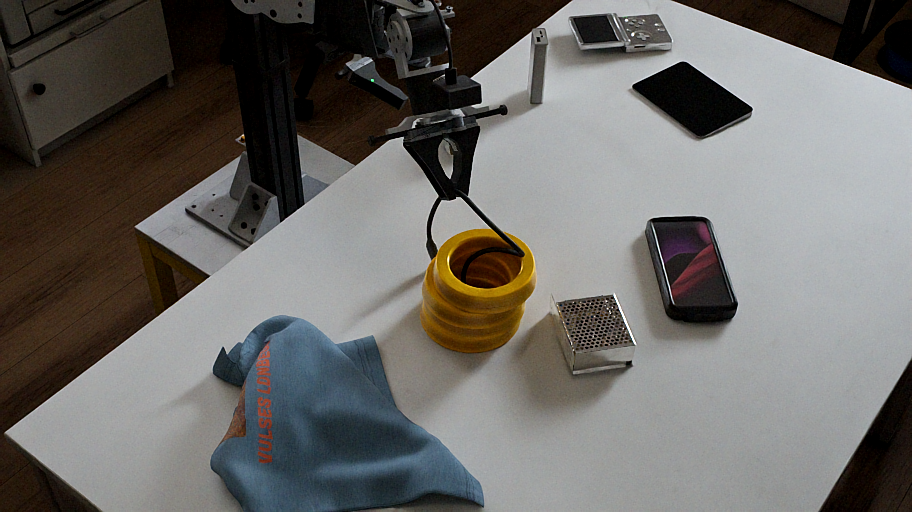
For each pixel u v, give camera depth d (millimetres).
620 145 1636
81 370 2262
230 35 1652
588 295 1411
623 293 1414
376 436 1220
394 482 1184
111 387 1292
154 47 2842
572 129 1662
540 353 1339
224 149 2790
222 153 2779
